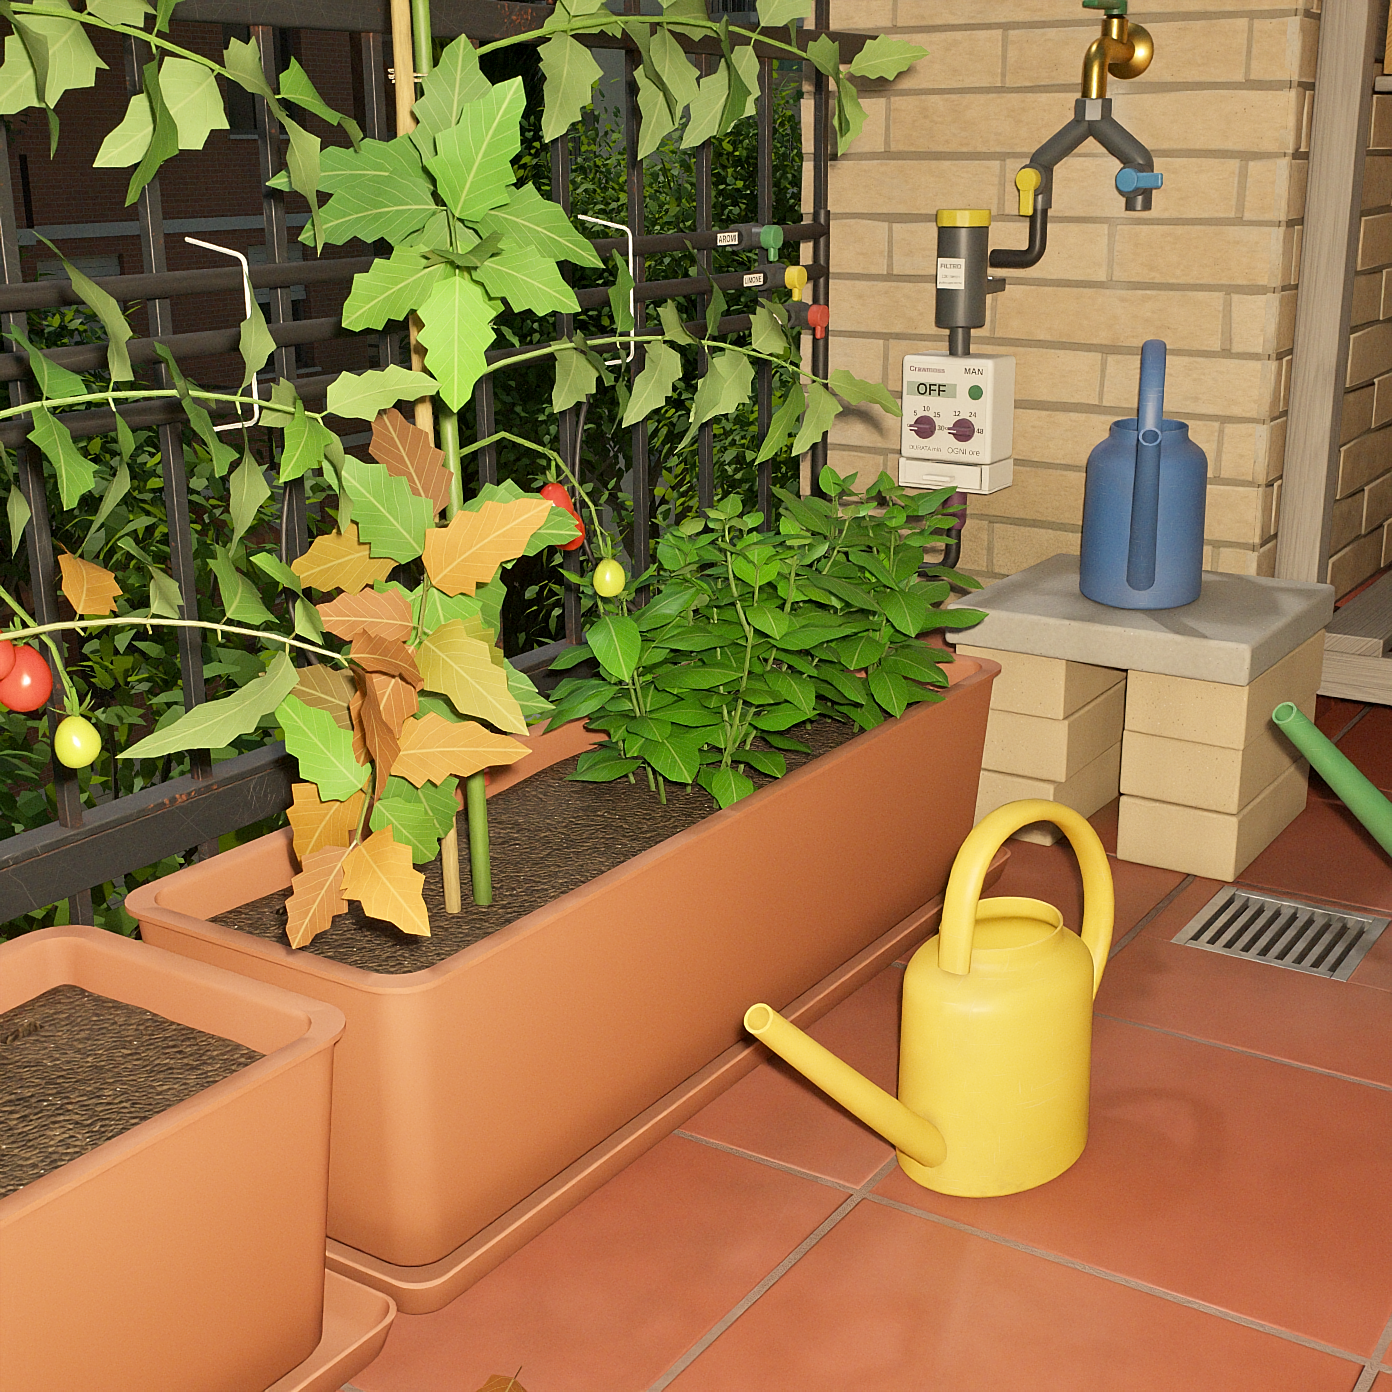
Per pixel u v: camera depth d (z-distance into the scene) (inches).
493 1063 44.00
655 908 48.81
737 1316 42.92
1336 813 74.53
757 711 60.69
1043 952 47.16
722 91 47.70
